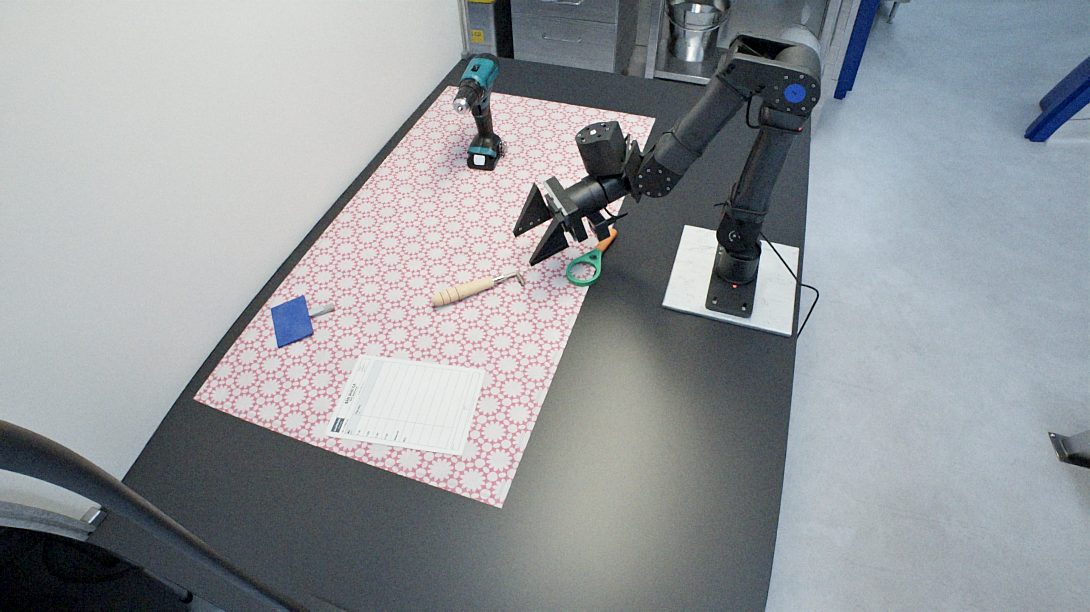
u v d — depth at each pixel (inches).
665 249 41.99
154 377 32.60
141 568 47.22
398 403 34.29
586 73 58.17
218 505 30.44
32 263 24.13
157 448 32.62
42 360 25.44
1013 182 93.01
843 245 83.11
